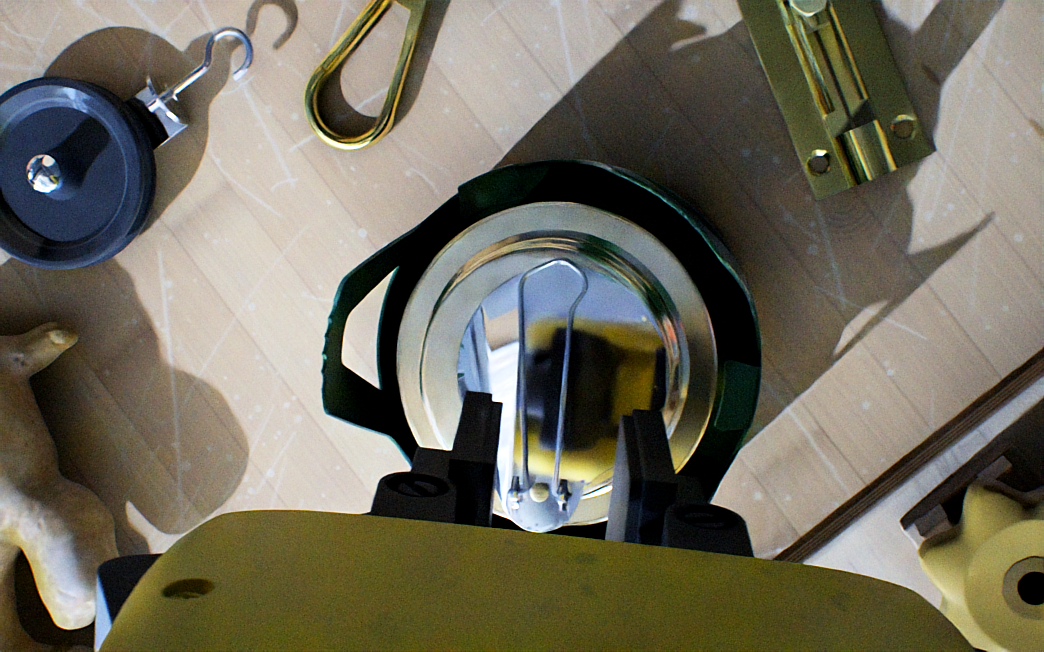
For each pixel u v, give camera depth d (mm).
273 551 165
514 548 173
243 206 381
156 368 390
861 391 358
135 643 142
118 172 377
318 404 383
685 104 359
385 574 159
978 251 350
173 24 380
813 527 363
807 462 362
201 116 381
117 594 186
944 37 347
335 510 384
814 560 346
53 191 373
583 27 362
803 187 356
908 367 355
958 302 352
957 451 338
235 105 379
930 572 294
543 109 365
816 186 354
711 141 359
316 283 380
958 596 292
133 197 372
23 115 379
